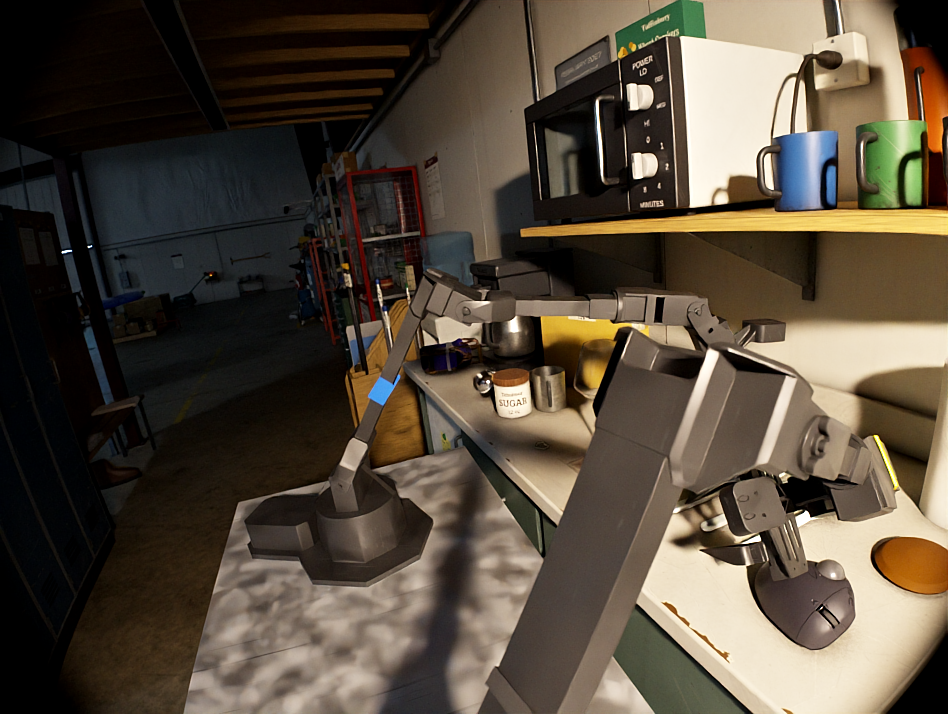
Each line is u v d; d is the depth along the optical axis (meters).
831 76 0.716
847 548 0.584
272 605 0.614
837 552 0.581
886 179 0.462
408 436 2.918
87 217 13.751
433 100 2.610
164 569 2.152
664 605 0.556
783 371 0.177
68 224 3.280
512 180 1.966
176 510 2.694
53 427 2.035
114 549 2.336
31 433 1.829
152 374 6.296
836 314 0.861
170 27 1.695
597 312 0.608
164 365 6.768
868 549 0.572
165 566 2.175
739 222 0.593
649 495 0.188
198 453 3.488
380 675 0.494
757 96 0.738
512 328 1.474
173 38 1.798
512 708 0.198
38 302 2.740
